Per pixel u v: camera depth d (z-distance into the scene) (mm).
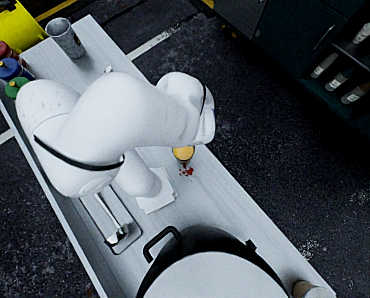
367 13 1208
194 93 265
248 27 1578
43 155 182
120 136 159
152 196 523
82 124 154
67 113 199
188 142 286
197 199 625
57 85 218
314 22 1163
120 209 624
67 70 810
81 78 794
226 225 597
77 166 165
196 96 269
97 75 795
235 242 354
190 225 602
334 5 1034
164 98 196
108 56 823
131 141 170
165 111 192
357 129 1384
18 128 659
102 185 205
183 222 606
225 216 606
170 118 203
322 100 1467
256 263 316
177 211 617
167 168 661
